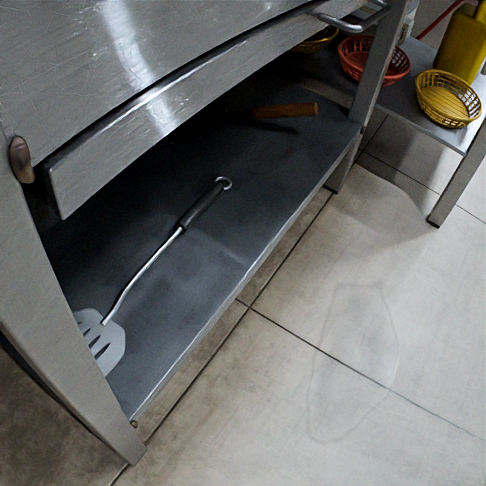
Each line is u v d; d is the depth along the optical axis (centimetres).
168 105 22.1
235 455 65.5
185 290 58.1
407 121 88.2
